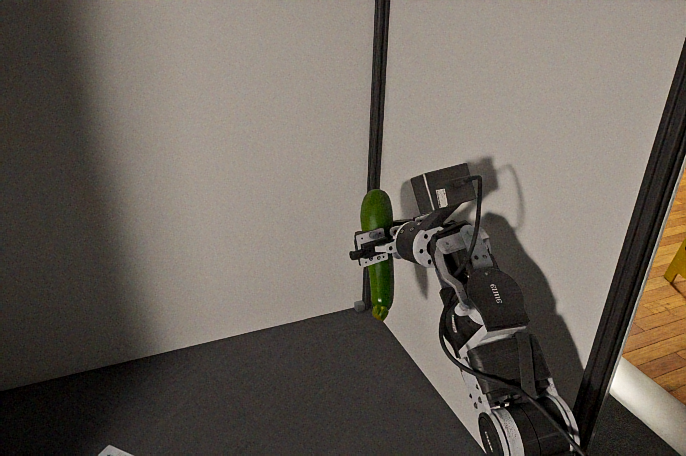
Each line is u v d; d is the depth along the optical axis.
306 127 0.965
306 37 0.893
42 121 0.793
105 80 0.802
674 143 0.456
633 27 0.495
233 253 1.019
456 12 0.739
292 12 0.867
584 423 0.612
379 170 1.044
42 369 0.968
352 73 0.954
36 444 0.855
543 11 0.593
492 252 0.753
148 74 0.822
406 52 0.881
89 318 0.960
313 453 0.851
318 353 1.063
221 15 0.826
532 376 0.538
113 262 0.932
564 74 0.580
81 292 0.933
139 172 0.882
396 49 0.911
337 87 0.954
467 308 0.578
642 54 0.491
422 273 0.956
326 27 0.899
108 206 0.886
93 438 0.868
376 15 0.917
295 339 1.100
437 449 0.863
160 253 0.960
